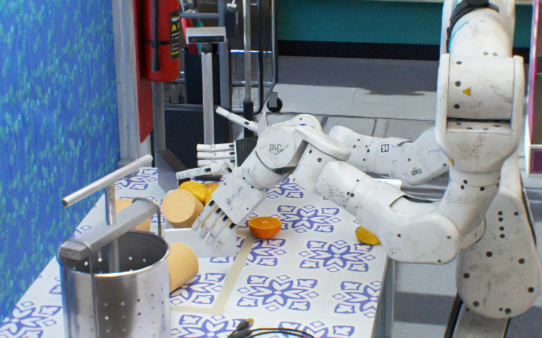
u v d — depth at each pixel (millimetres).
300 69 6716
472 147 2049
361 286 2445
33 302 2394
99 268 2240
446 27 2445
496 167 2066
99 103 2848
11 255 2347
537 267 2297
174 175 2817
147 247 2219
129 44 2932
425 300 4138
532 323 3979
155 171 3051
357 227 2717
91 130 2798
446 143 2053
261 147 2323
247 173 2353
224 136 5133
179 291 2433
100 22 2826
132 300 2078
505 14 2284
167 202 2600
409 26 6810
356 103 6146
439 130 2049
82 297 2079
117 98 2984
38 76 2445
